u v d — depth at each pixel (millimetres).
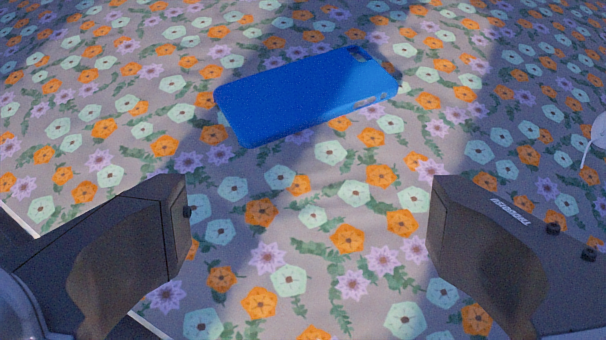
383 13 439
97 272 99
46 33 419
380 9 444
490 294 109
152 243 119
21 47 405
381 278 259
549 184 306
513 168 314
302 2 447
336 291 253
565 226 282
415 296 252
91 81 365
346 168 310
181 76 368
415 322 242
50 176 299
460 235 119
